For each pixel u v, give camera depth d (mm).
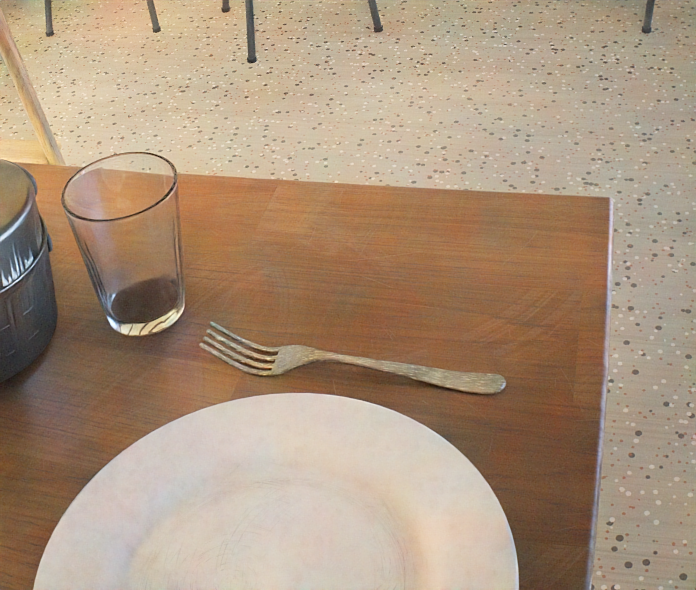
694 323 1609
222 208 799
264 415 570
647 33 2531
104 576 492
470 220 727
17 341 653
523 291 648
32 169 904
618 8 2686
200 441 562
